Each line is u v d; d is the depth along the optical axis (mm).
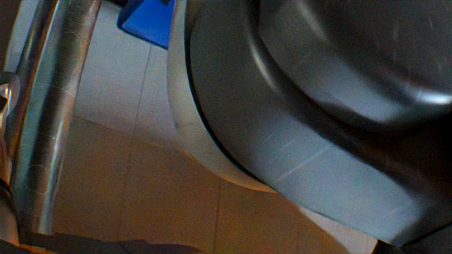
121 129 1034
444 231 203
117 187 979
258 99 176
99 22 1095
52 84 401
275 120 176
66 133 399
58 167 382
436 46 183
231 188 1133
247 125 183
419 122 179
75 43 427
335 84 166
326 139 173
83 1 446
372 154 176
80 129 979
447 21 198
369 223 201
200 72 198
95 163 970
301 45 166
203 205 1076
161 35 944
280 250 1138
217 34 191
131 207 979
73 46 425
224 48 186
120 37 1114
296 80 171
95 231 912
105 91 1045
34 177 360
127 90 1077
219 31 191
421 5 193
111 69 1072
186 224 1035
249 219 1126
